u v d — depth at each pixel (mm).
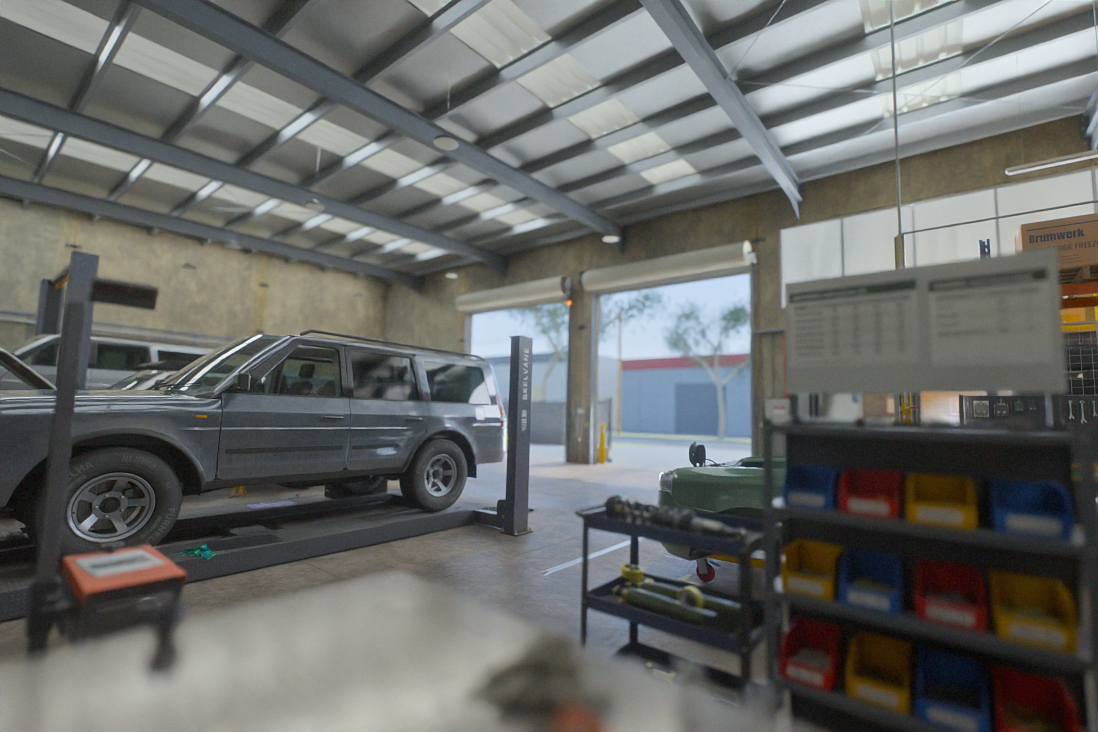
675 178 10866
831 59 6875
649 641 2902
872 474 1766
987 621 1470
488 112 8418
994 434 1382
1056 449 1539
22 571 3301
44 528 1787
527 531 5492
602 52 6961
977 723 1370
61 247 12707
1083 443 1273
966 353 1691
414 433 5353
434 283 18275
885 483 1740
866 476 1777
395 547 4764
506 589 3701
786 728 712
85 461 3324
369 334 19420
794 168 10388
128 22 6177
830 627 1797
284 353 4479
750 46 6479
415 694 773
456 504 6121
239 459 4040
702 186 11273
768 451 1739
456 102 7953
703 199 11810
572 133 9067
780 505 1729
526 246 15237
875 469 1823
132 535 3514
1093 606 1239
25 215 12227
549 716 726
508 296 15105
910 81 7334
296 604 1116
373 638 959
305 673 826
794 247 10786
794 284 2048
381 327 19845
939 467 1710
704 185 11220
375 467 5009
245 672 824
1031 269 1609
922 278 1785
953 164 9126
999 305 1649
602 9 6192
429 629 1006
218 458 3927
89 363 8953
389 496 6781
